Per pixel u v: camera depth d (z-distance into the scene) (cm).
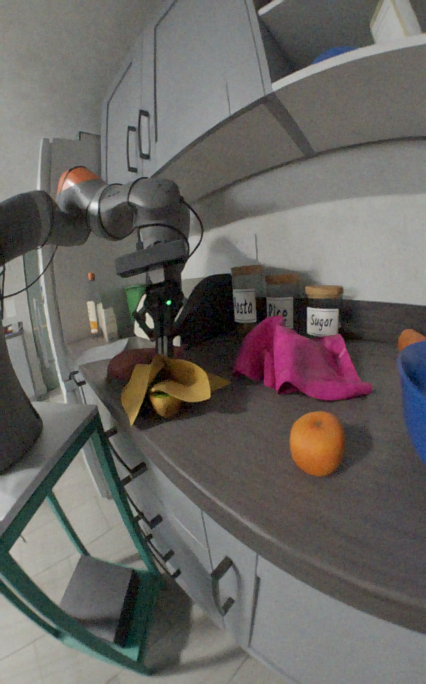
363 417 24.1
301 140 43.4
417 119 22.5
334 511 14.0
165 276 36.4
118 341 77.8
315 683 16.6
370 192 42.9
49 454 29.1
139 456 38.0
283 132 40.8
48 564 62.3
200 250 93.9
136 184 38.8
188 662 37.1
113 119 74.1
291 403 31.0
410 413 13.2
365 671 8.9
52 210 40.6
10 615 32.0
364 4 13.6
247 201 71.7
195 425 28.9
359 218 47.2
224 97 34.8
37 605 14.4
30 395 209.9
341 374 35.8
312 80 23.5
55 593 50.7
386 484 14.2
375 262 46.9
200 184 70.8
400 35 10.9
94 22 42.4
